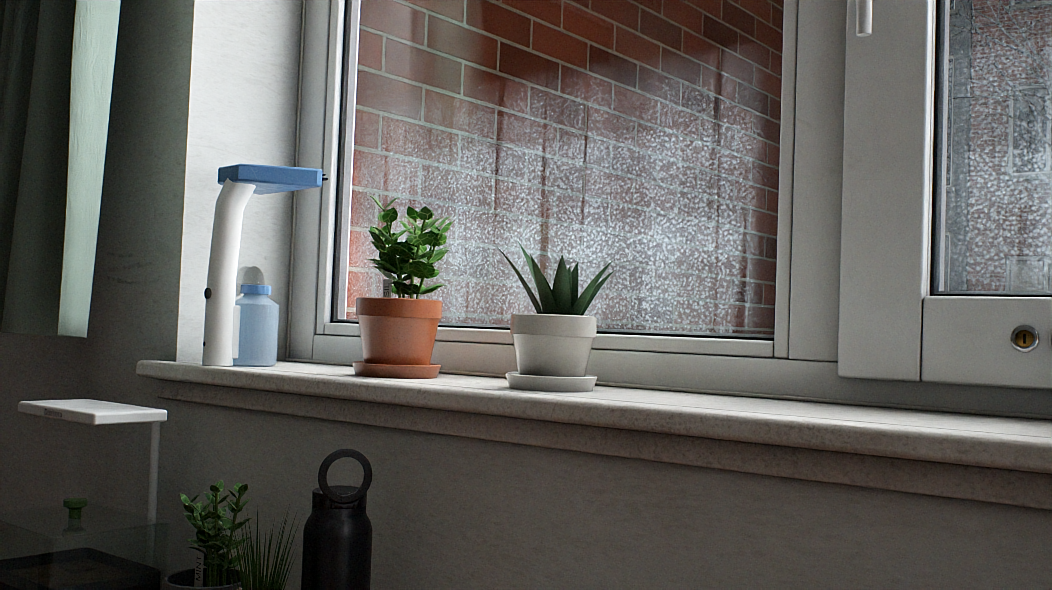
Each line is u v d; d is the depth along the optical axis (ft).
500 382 4.239
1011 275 3.357
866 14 3.421
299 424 4.405
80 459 5.477
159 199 5.138
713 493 3.200
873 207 3.551
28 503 5.798
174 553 4.915
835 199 3.703
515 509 3.671
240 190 4.741
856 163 3.595
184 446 4.906
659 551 3.306
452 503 3.854
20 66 4.887
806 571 3.004
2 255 4.818
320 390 4.138
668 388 4.059
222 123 5.174
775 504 3.074
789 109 3.843
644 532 3.344
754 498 3.116
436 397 3.752
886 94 3.542
